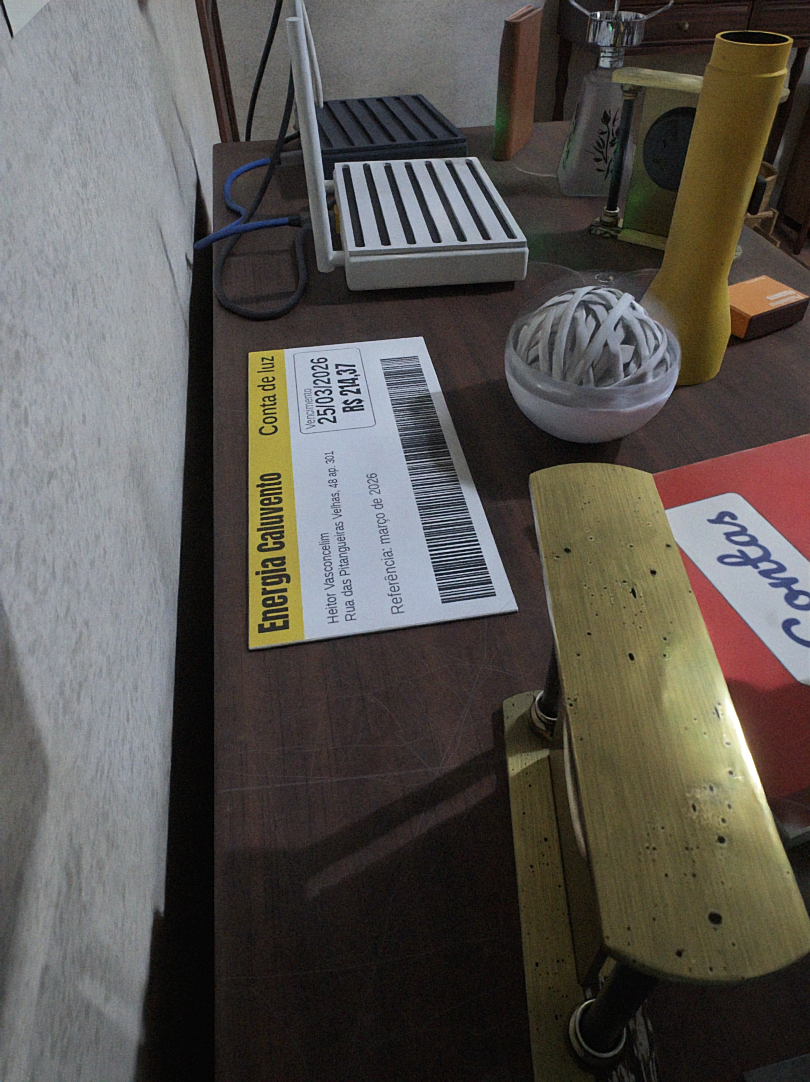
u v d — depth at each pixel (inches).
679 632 5.51
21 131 7.79
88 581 7.72
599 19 20.58
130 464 10.34
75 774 6.55
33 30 8.82
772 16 78.47
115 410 9.96
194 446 16.61
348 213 19.15
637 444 13.90
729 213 13.30
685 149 18.58
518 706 9.50
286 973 7.43
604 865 4.26
